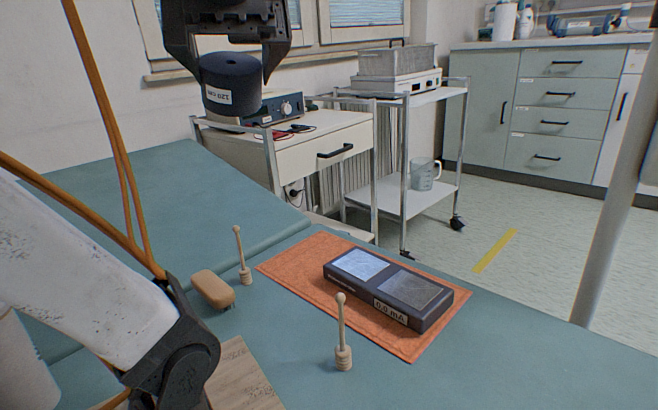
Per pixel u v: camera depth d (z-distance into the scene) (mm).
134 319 263
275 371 437
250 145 1021
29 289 217
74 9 236
